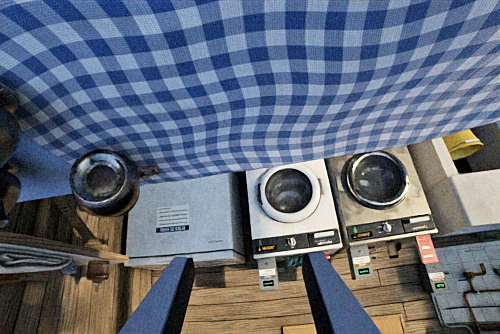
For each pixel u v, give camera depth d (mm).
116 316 1835
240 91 239
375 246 1934
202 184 2033
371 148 358
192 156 346
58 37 168
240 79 225
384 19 176
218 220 1894
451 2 166
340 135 326
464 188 1656
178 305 69
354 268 1673
